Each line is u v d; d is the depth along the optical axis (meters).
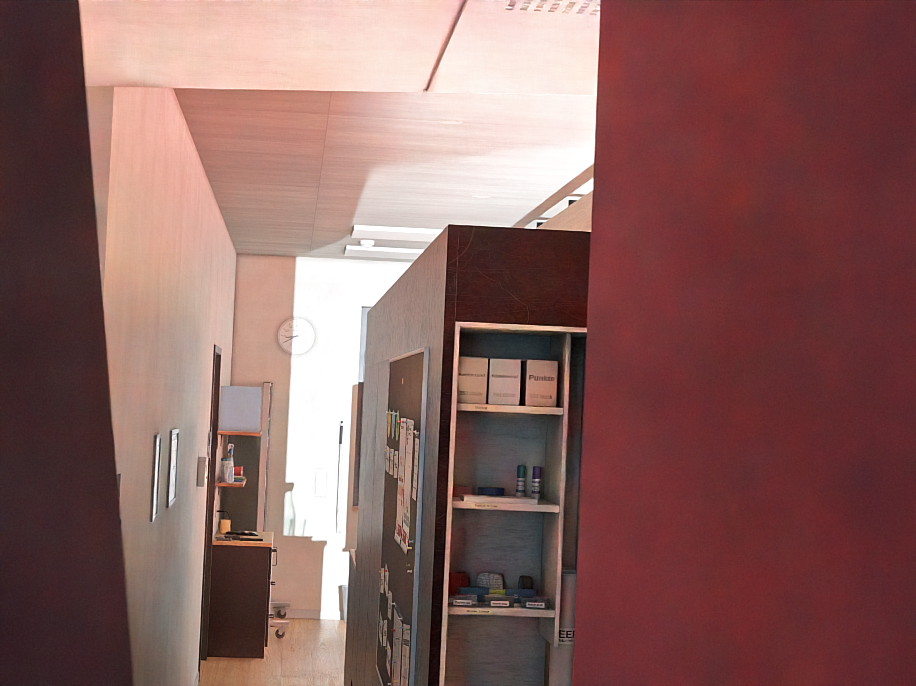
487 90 3.871
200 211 8.827
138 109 5.273
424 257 5.475
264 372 14.328
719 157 1.118
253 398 12.204
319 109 6.952
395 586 5.947
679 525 1.182
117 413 5.066
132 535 5.757
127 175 5.033
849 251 0.845
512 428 5.108
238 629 12.021
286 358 14.348
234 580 12.028
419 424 5.195
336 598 14.327
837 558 0.842
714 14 1.150
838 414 0.851
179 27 3.342
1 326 0.663
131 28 3.371
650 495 1.281
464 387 4.829
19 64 0.702
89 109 4.564
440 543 4.636
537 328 4.680
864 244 0.823
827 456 0.865
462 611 4.766
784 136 0.969
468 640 5.077
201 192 8.837
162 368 6.741
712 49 1.151
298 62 3.642
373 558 7.726
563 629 4.929
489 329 4.787
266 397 13.081
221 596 12.017
